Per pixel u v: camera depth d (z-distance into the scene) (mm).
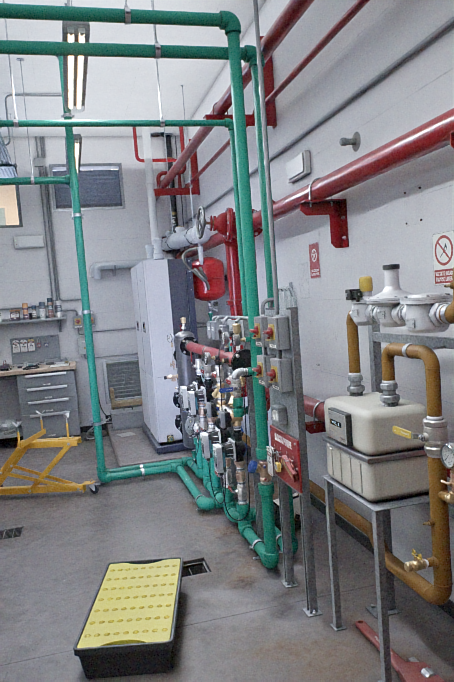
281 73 4024
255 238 4908
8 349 7039
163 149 7357
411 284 2746
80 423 7304
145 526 4057
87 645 2420
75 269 7178
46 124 3416
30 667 2545
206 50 3020
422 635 2555
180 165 5550
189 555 3548
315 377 3956
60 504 4659
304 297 4008
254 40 4480
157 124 3576
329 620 2727
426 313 1928
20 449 4775
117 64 5066
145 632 2480
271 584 3111
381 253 2980
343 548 3472
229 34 2958
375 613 2745
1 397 7052
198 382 4592
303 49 3645
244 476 3650
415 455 2253
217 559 3464
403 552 3052
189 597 3043
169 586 2869
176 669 2452
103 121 3493
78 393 7276
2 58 4771
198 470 4876
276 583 3118
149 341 5540
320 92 3474
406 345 2104
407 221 2729
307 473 2738
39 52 2835
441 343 2161
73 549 3763
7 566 3585
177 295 5574
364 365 3269
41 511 4532
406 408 2250
